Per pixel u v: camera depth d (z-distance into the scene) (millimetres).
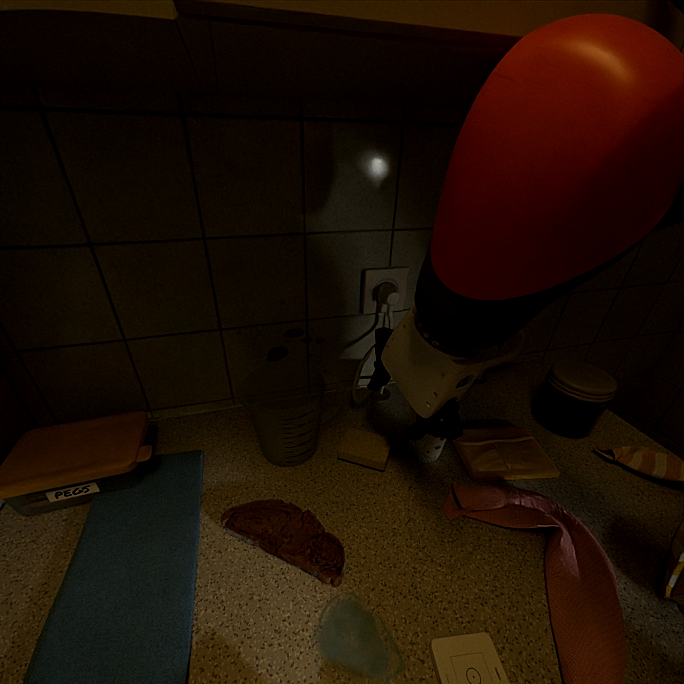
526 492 466
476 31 200
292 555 404
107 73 307
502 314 243
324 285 582
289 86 355
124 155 418
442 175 536
